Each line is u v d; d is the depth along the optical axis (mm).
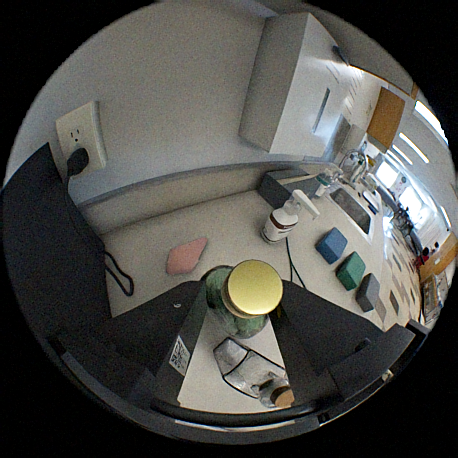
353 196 707
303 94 160
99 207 205
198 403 70
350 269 257
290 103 169
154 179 261
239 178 395
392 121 425
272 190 402
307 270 290
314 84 145
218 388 102
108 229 253
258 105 211
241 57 141
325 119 238
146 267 232
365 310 198
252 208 404
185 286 77
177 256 252
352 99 345
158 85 133
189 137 246
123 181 226
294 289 68
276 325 57
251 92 207
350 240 395
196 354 146
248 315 51
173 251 257
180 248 265
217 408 66
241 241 319
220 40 97
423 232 1739
